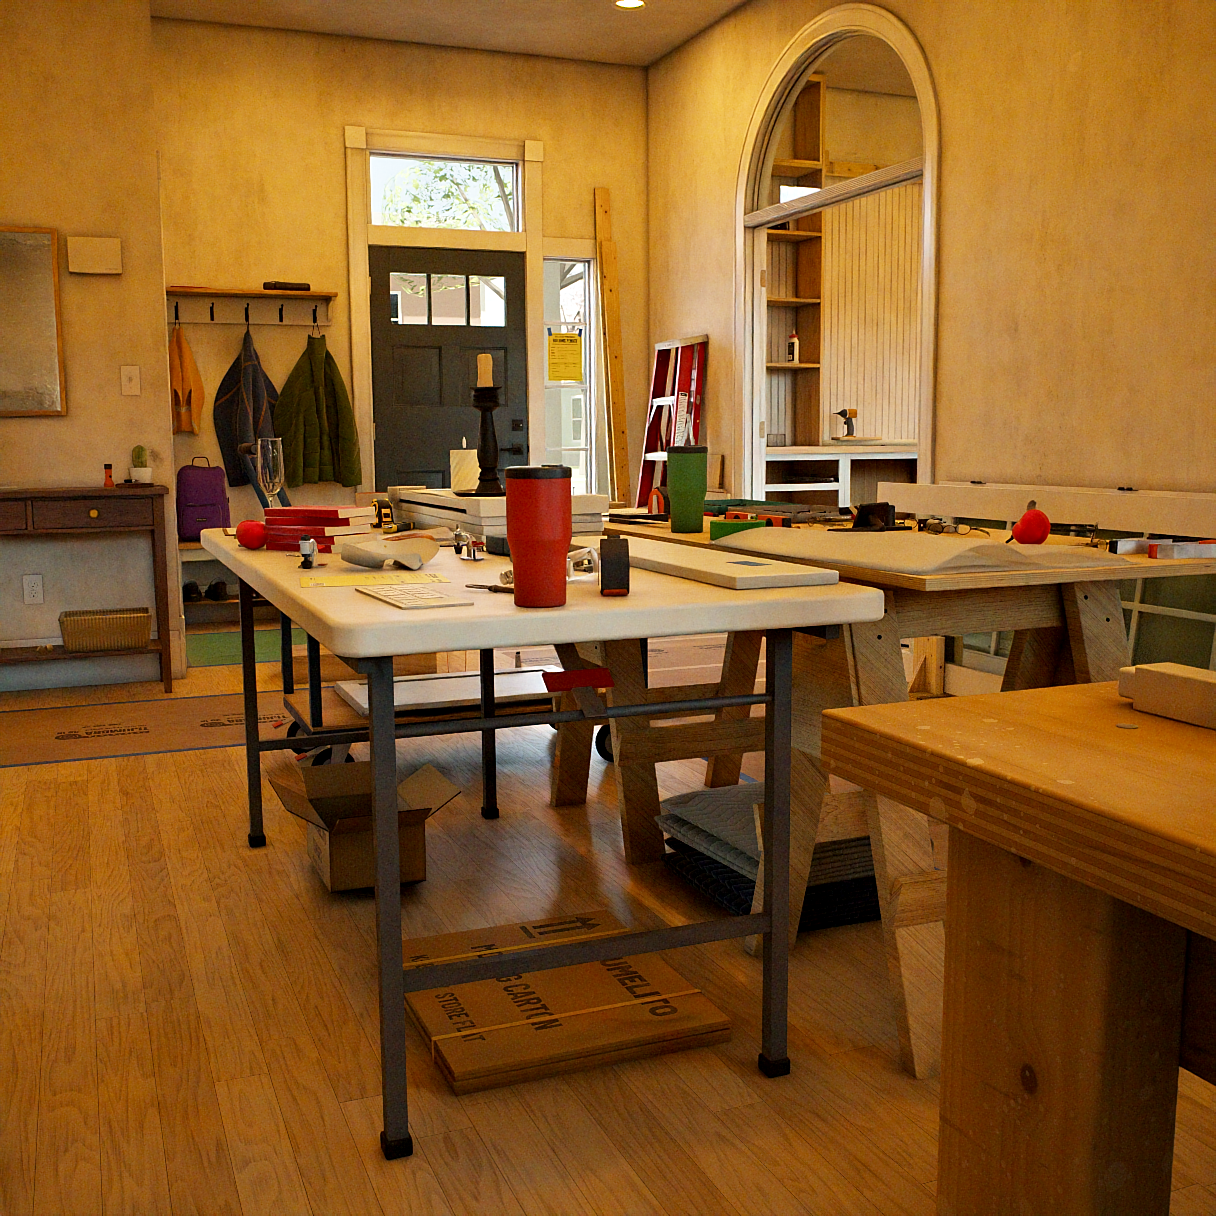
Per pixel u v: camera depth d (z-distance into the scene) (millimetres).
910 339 8509
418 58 7109
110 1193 1676
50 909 2711
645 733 2993
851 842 2586
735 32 6595
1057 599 2280
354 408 7195
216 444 6961
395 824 1703
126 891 2819
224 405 6948
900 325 8467
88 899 2770
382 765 1687
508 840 3165
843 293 8279
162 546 4982
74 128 4981
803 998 2255
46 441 5081
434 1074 1994
